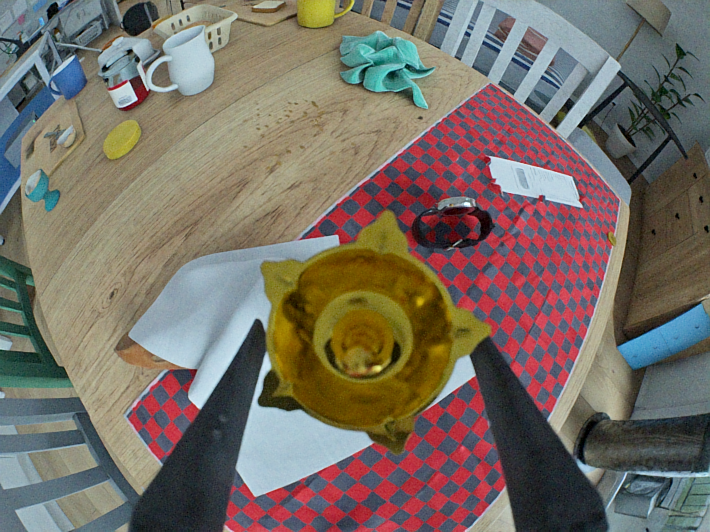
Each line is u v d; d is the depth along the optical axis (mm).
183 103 357
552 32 414
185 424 226
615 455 675
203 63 322
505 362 91
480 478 234
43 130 322
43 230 265
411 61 375
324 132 352
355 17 488
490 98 421
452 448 244
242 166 324
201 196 306
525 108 430
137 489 695
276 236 299
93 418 206
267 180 320
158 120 343
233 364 94
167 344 217
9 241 912
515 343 285
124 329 247
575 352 287
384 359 114
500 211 338
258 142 338
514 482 63
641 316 994
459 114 392
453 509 220
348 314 115
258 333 113
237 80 380
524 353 282
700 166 774
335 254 108
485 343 102
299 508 211
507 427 75
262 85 380
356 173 334
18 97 1319
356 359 66
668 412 694
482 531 210
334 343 115
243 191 313
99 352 233
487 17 494
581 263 330
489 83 441
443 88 414
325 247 298
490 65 1101
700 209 739
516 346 284
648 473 472
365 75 375
